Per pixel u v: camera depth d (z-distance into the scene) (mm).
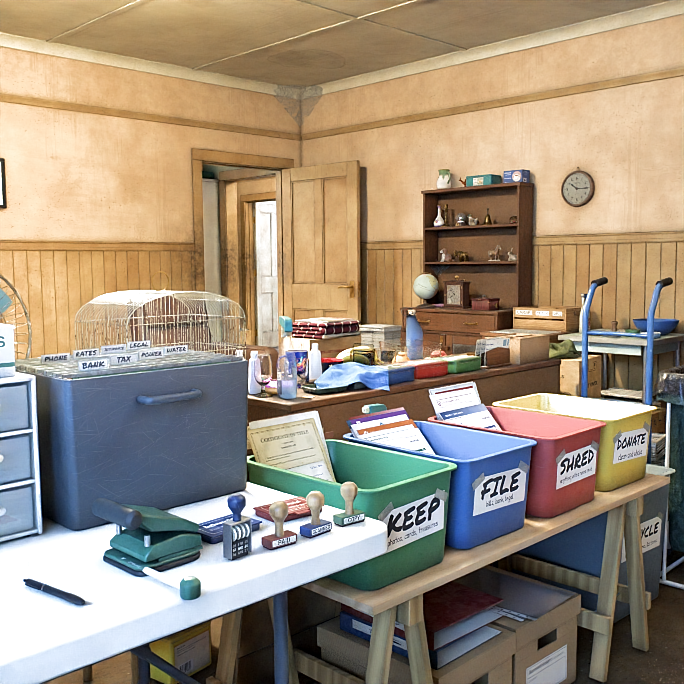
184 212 6639
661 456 3446
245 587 1189
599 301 5474
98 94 6055
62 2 4859
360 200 6988
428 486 1692
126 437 1448
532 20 5314
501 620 2156
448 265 6330
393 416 2198
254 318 11368
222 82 6802
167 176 6507
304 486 1691
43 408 1435
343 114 7057
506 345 3274
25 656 963
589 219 5495
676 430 2972
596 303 5491
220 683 1971
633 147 5242
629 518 2422
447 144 6290
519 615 2173
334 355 4587
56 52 5796
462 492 1813
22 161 5690
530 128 5765
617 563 2334
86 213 6045
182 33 5533
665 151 5097
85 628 1027
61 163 5888
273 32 5530
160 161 6455
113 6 4943
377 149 6807
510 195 5886
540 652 2203
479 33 5603
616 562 2333
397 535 1637
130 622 1058
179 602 1111
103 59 6043
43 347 5865
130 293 2299
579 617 2372
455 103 6208
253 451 1843
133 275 6335
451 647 2002
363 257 6996
